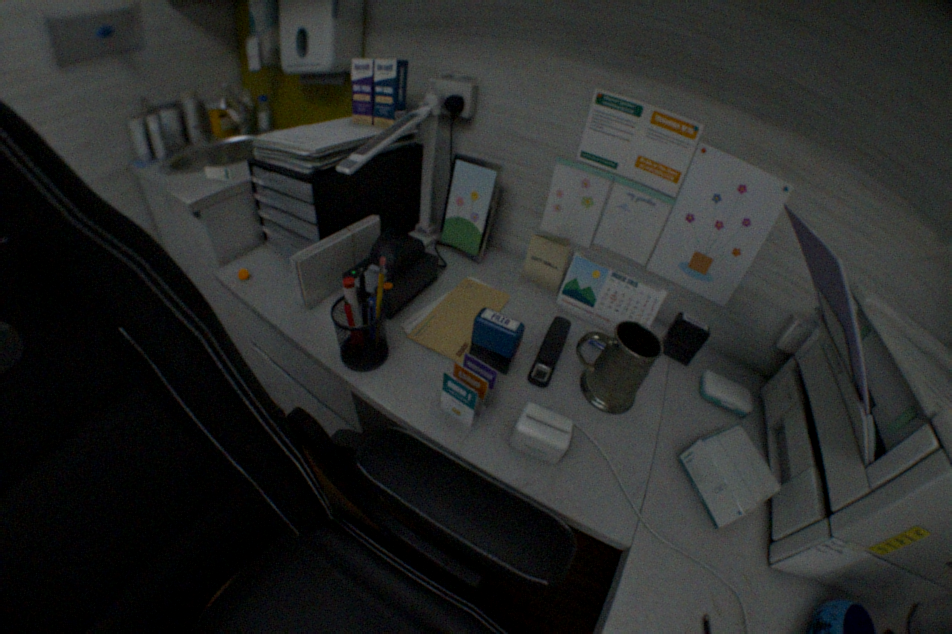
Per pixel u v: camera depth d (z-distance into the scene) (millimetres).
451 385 419
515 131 645
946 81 166
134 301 187
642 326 487
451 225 768
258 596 360
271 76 870
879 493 199
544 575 280
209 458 287
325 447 410
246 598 352
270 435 305
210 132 961
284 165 547
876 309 321
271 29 668
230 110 775
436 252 782
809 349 452
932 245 287
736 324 612
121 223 177
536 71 549
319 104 847
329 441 415
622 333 507
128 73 581
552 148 629
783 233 469
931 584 160
